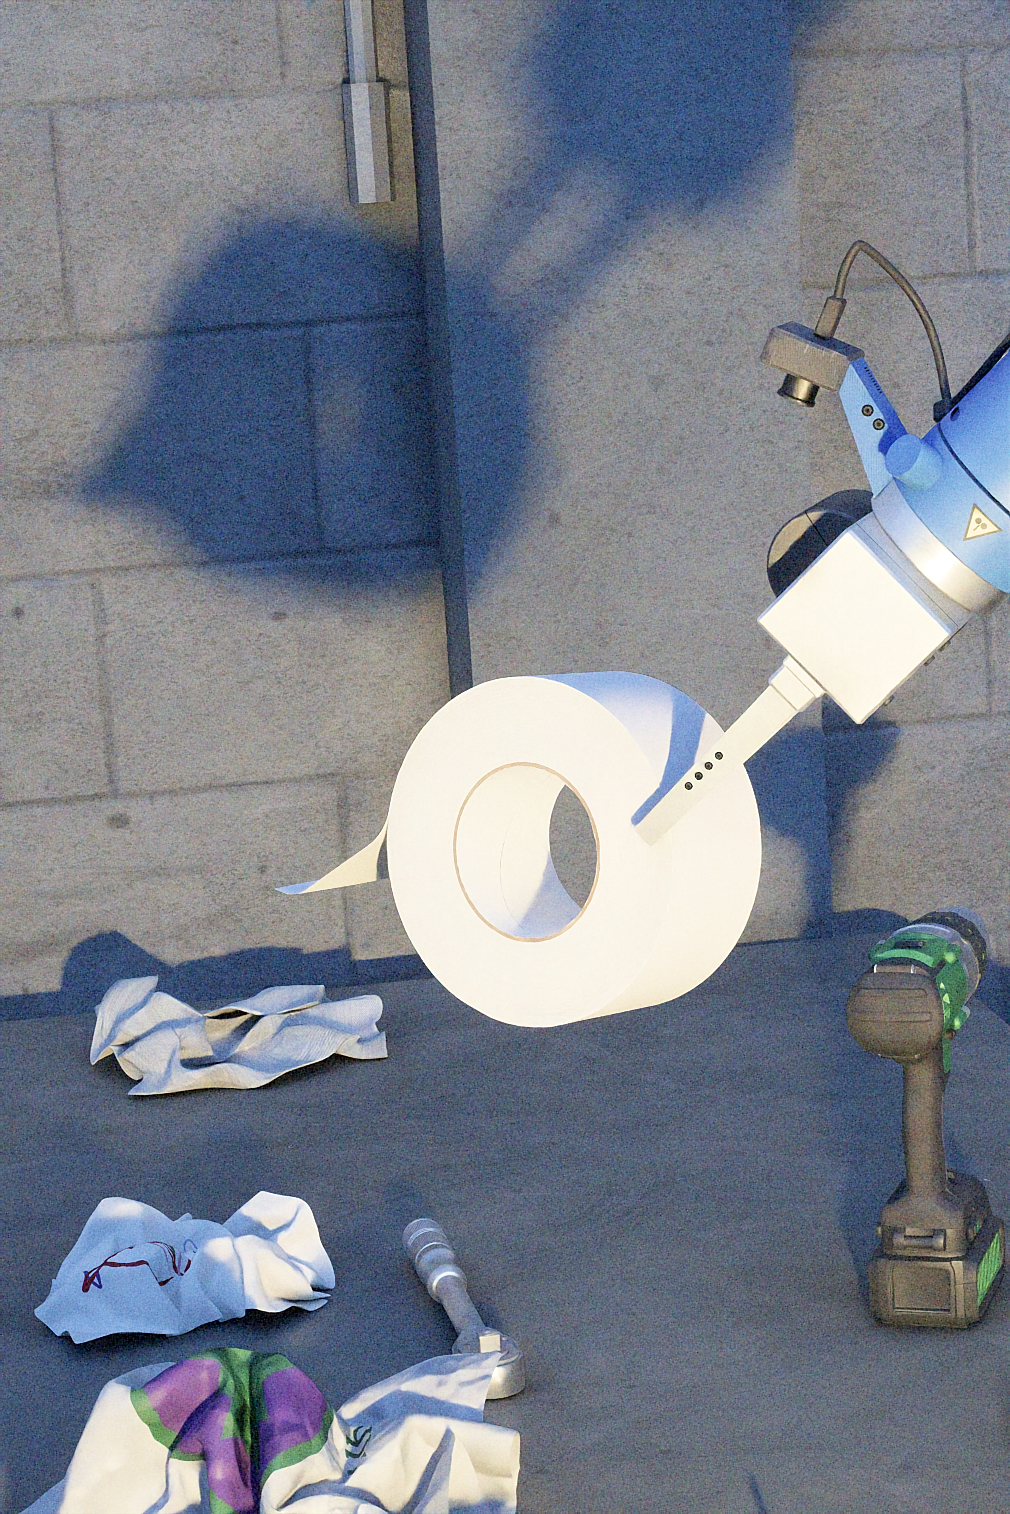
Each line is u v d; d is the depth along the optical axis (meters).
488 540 2.774
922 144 2.926
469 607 2.781
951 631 1.335
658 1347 1.923
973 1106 2.347
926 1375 1.853
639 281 2.756
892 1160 2.238
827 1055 2.499
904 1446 1.756
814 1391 1.841
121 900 2.930
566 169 2.731
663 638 2.811
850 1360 1.883
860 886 3.035
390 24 2.836
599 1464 1.759
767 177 2.758
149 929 2.938
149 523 2.877
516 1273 2.064
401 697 2.938
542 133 2.722
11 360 2.835
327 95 2.838
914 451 1.354
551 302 2.747
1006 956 3.069
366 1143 2.354
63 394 2.846
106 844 2.919
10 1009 2.931
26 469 2.852
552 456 2.770
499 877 1.505
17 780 2.897
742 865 1.462
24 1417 1.879
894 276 1.398
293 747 2.930
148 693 2.902
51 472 2.856
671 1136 2.324
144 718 2.905
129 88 2.811
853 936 2.857
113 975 2.940
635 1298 2.006
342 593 2.914
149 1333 2.001
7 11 2.785
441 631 2.933
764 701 1.377
